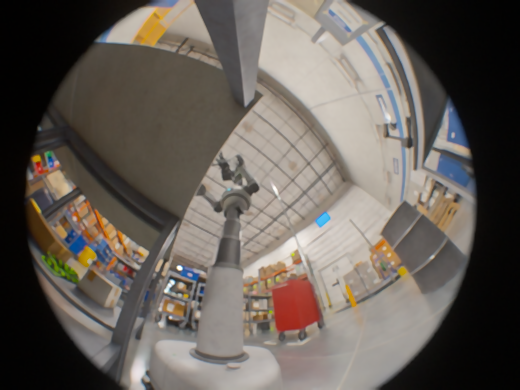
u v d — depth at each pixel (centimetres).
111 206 47.0
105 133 20.4
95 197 40.3
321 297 552.4
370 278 188.0
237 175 126.4
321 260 784.3
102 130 18.6
